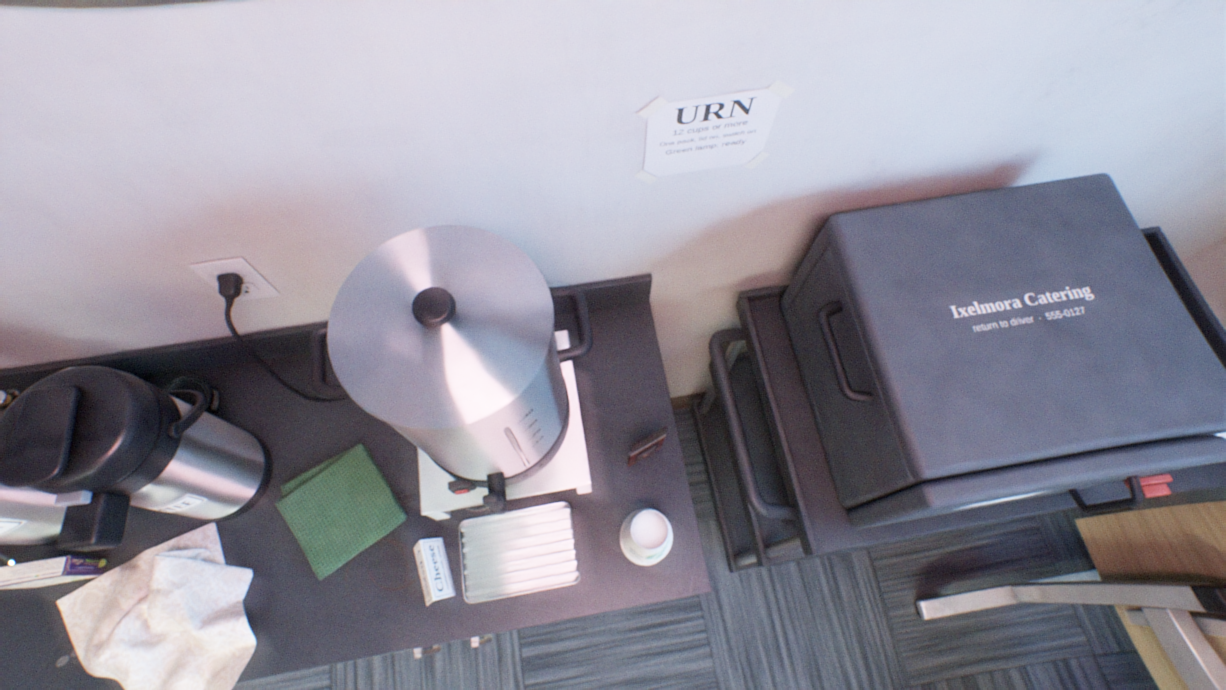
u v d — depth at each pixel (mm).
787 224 1081
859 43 730
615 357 1186
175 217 802
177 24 570
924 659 1786
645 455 1103
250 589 1038
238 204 800
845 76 775
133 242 833
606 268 1111
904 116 868
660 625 1811
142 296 951
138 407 798
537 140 782
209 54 601
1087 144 1016
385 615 1025
